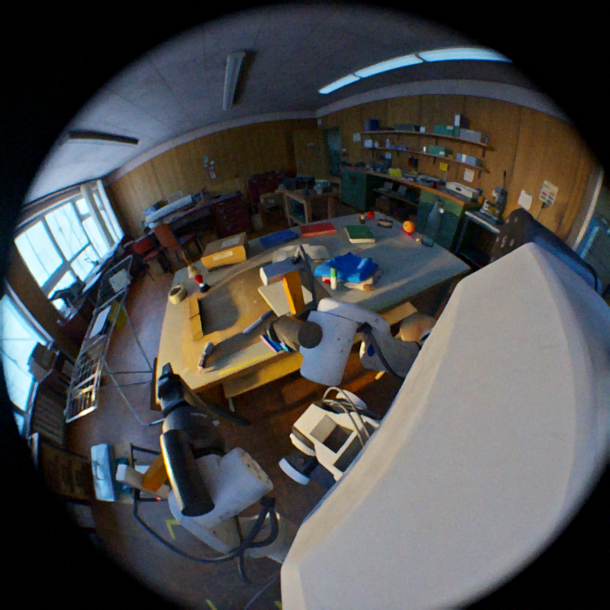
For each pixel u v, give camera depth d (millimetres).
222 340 607
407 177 2201
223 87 1076
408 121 1772
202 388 507
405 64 632
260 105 2336
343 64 909
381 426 124
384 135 2373
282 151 4139
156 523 449
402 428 60
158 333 1645
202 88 880
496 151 1002
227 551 81
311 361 257
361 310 262
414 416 55
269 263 898
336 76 1288
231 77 828
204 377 516
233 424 1079
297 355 1174
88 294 1341
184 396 220
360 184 2972
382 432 99
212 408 725
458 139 1250
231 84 1010
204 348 555
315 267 846
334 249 946
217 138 3027
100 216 1874
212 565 344
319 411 572
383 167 2386
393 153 2501
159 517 498
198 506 83
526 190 957
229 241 919
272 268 291
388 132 2098
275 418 1115
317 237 1053
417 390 78
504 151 905
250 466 153
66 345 1039
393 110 1807
